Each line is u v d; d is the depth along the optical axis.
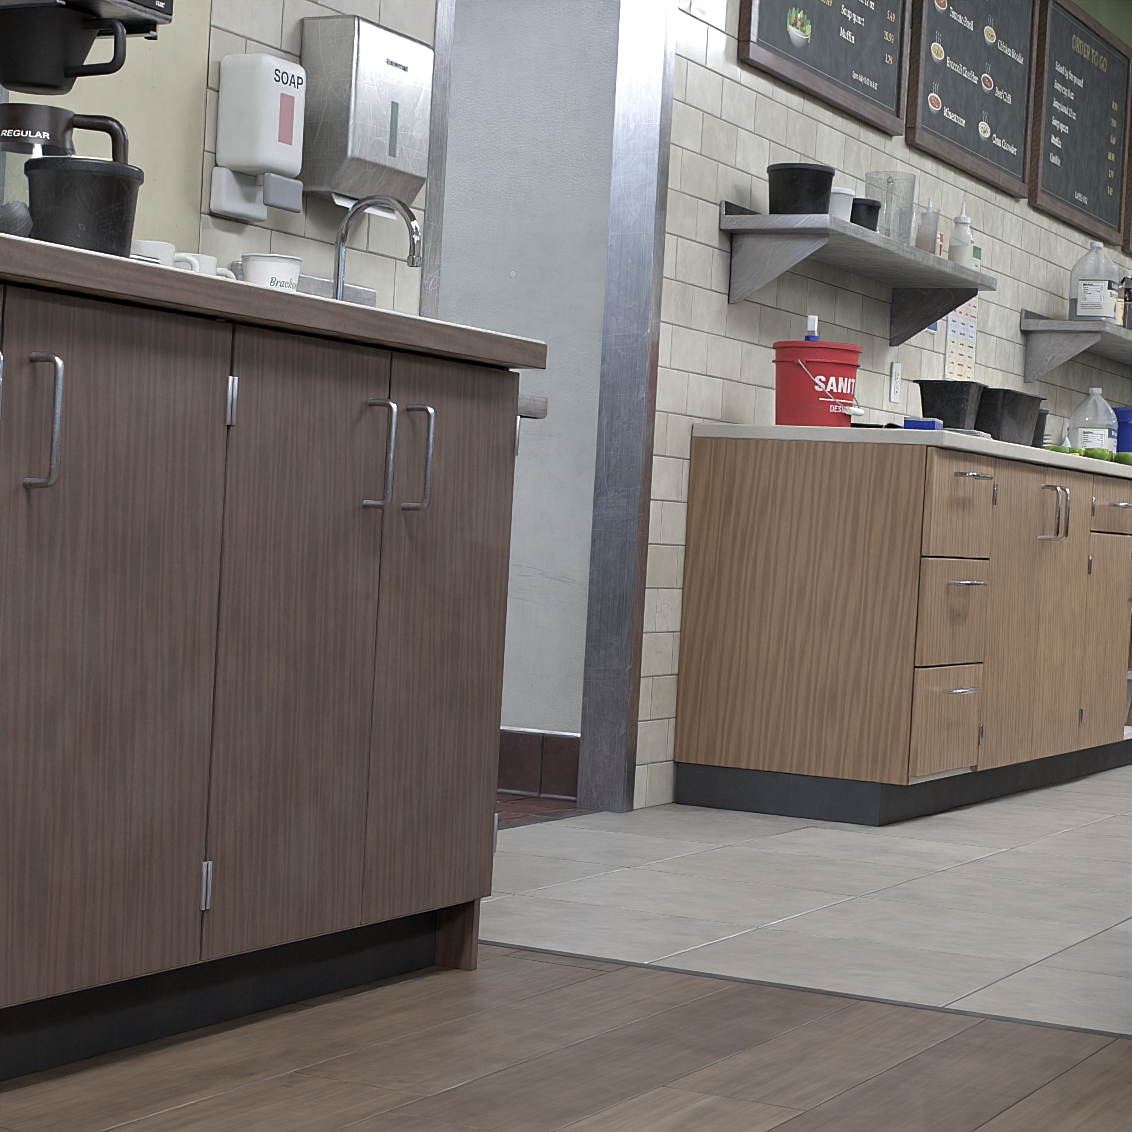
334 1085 2.705
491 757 3.415
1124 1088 2.912
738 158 5.827
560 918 3.941
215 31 3.936
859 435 5.482
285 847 2.963
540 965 3.511
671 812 5.515
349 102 4.097
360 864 3.120
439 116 4.567
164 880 2.747
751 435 5.604
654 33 5.426
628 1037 3.047
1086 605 6.601
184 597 2.750
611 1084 2.785
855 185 6.530
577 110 5.640
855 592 5.483
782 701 5.563
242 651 2.858
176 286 2.647
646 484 5.464
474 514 3.331
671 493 5.599
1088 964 3.780
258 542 2.874
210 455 2.778
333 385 2.998
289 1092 2.661
